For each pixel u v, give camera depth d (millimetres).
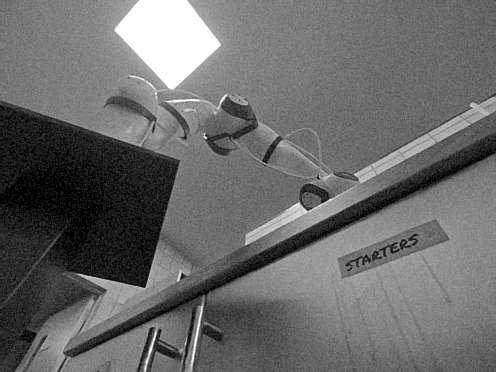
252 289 438
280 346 341
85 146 374
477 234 281
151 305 567
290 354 326
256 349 360
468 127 350
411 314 272
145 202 435
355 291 325
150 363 405
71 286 3317
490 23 2048
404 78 2289
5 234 341
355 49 2157
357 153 2728
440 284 273
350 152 2721
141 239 488
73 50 2167
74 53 2180
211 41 2084
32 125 356
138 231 475
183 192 3034
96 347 641
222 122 884
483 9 1994
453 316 249
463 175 334
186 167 2833
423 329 258
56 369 2134
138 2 1936
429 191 349
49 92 2368
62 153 381
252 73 2268
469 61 2208
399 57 2191
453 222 304
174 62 2175
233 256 495
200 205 3149
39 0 1970
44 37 2113
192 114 820
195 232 3421
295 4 1979
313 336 322
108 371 545
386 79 2295
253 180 2932
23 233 351
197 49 2118
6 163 391
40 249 344
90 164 392
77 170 398
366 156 2748
